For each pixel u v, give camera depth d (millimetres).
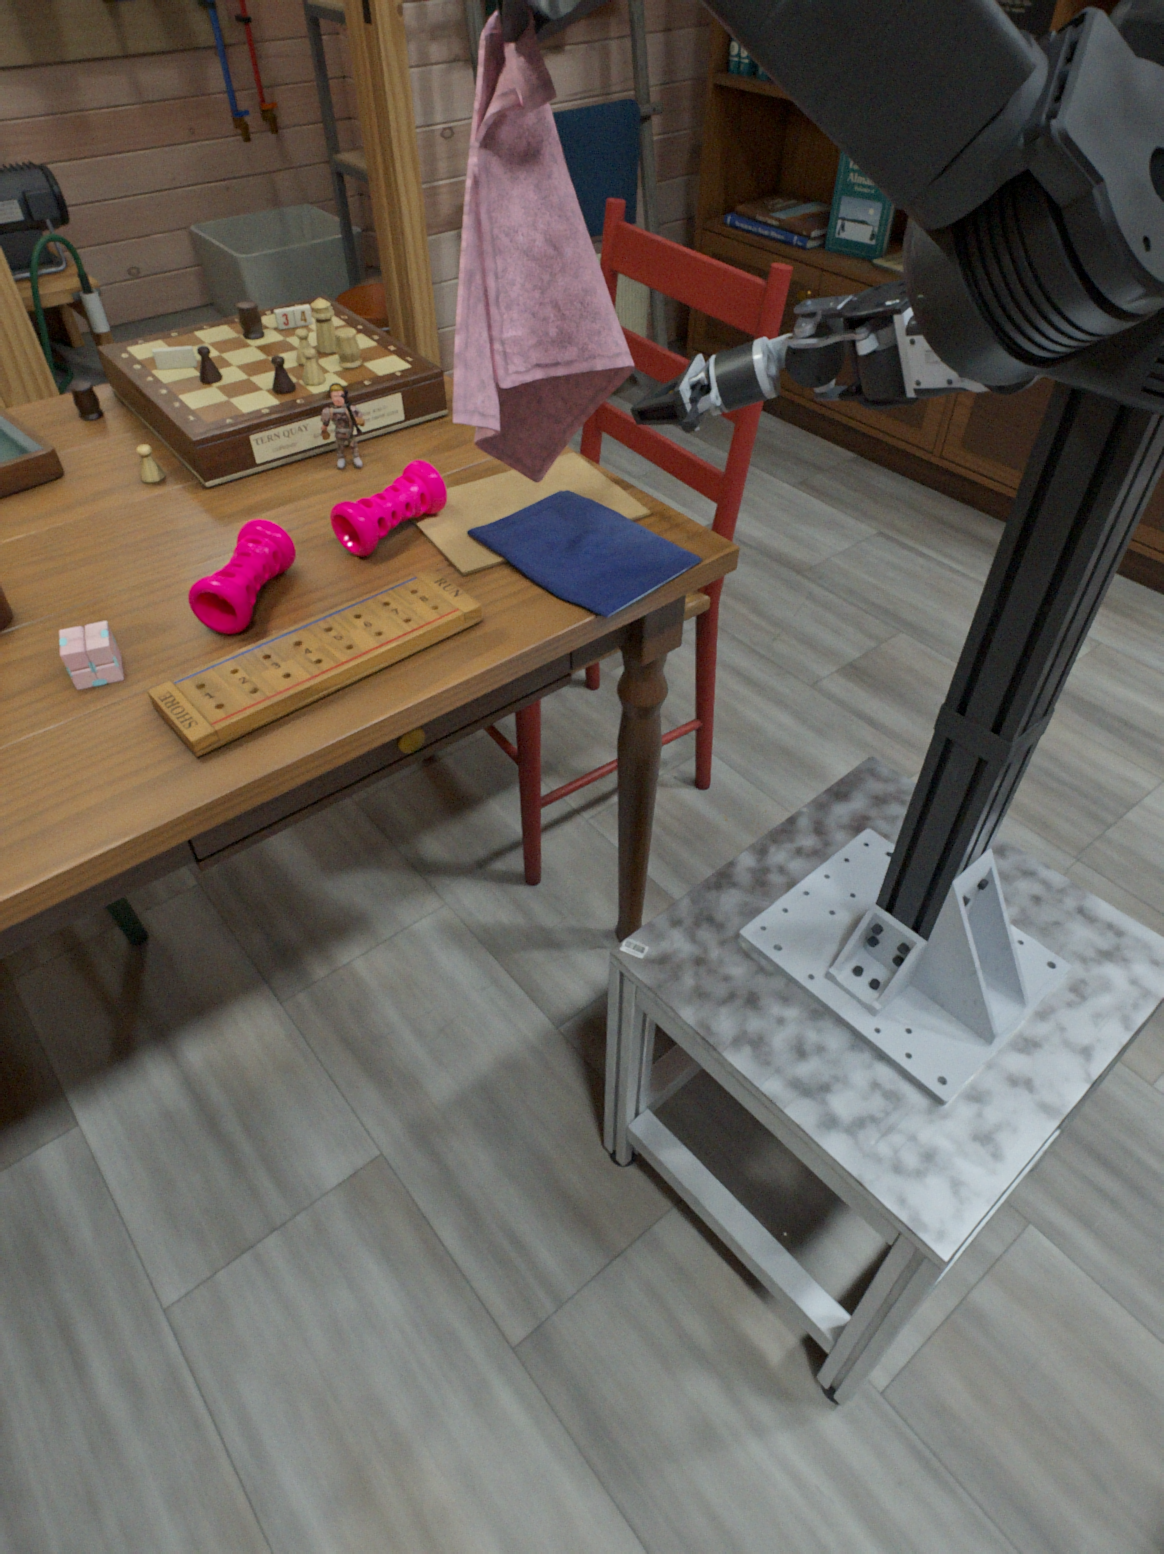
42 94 2991
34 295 2739
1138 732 1946
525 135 684
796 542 2453
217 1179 1312
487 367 745
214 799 789
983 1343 1174
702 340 3026
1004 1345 1173
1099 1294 1213
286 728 848
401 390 1224
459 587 1003
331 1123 1366
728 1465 1088
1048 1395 1137
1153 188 394
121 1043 1456
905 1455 1095
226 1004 1503
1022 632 684
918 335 812
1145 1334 1183
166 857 866
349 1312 1196
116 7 2976
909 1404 1130
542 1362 1158
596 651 1096
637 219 3006
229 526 1088
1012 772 785
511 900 1645
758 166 2847
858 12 347
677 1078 1265
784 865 1086
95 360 3245
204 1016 1488
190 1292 1213
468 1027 1473
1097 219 381
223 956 1565
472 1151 1338
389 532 1080
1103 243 385
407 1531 1048
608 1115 1248
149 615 967
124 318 3455
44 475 1145
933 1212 818
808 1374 1150
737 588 2308
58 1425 1117
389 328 2851
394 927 1605
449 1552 1035
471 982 1530
